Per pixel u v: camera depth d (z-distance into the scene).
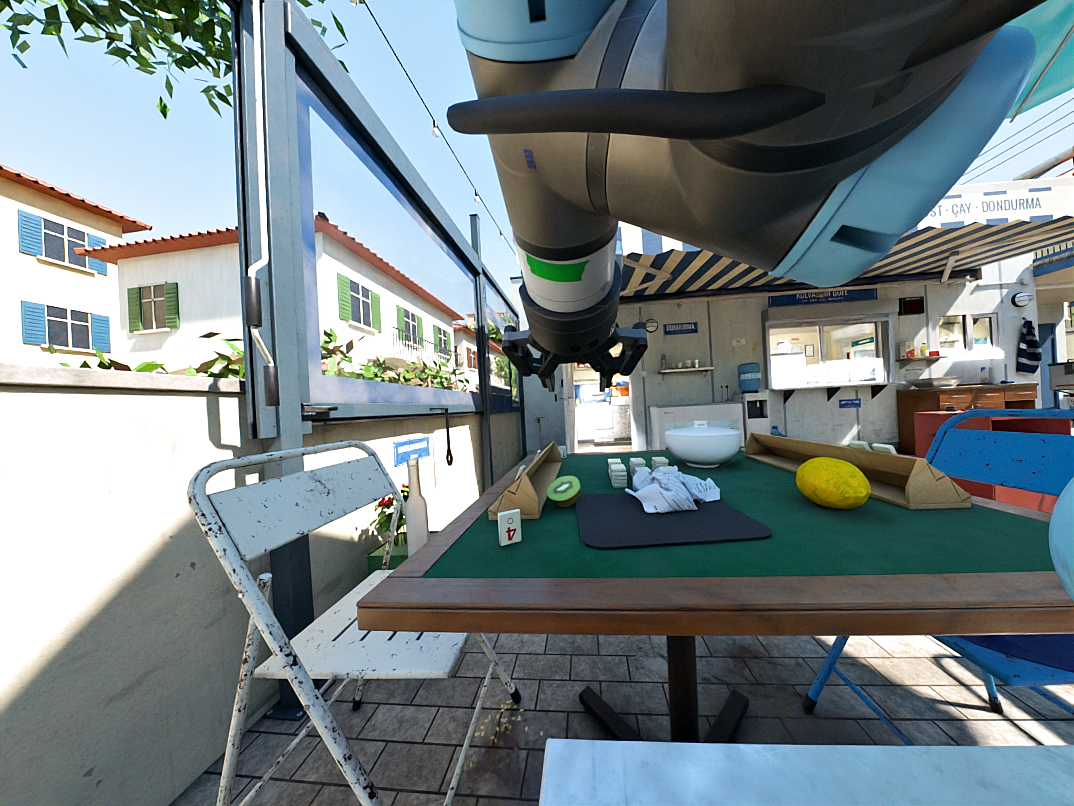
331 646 0.573
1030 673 0.429
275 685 0.918
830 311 3.941
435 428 2.006
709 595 0.244
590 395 7.687
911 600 0.222
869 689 0.855
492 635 1.162
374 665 0.523
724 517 0.397
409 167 1.635
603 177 0.104
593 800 0.152
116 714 0.604
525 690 0.924
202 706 0.742
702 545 0.331
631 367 0.294
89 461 0.592
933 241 2.842
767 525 0.372
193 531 0.749
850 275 0.088
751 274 3.552
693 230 0.102
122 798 0.602
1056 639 0.482
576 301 0.185
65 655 0.549
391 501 1.261
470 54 0.097
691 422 3.727
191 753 0.714
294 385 0.935
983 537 0.308
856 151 0.063
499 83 0.097
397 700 0.911
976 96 0.059
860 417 4.076
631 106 0.057
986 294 3.912
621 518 0.414
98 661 0.587
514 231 0.157
